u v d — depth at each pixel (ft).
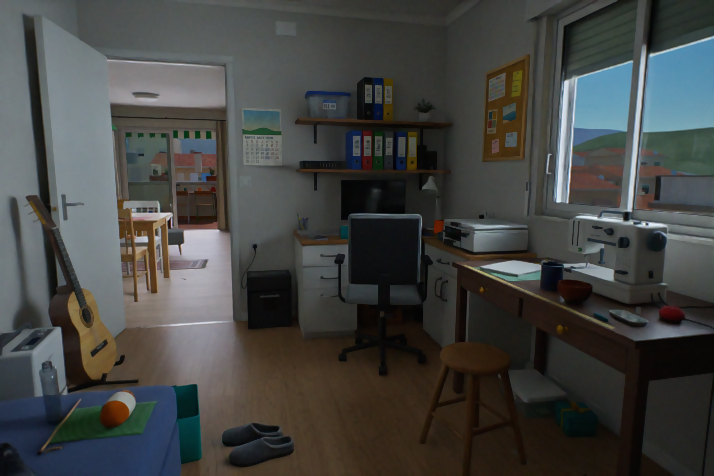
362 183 11.817
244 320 12.129
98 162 9.979
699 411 5.630
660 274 5.276
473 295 8.561
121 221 14.179
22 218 7.599
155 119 29.936
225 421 7.192
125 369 9.078
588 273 5.870
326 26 11.627
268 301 11.454
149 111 29.758
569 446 6.582
